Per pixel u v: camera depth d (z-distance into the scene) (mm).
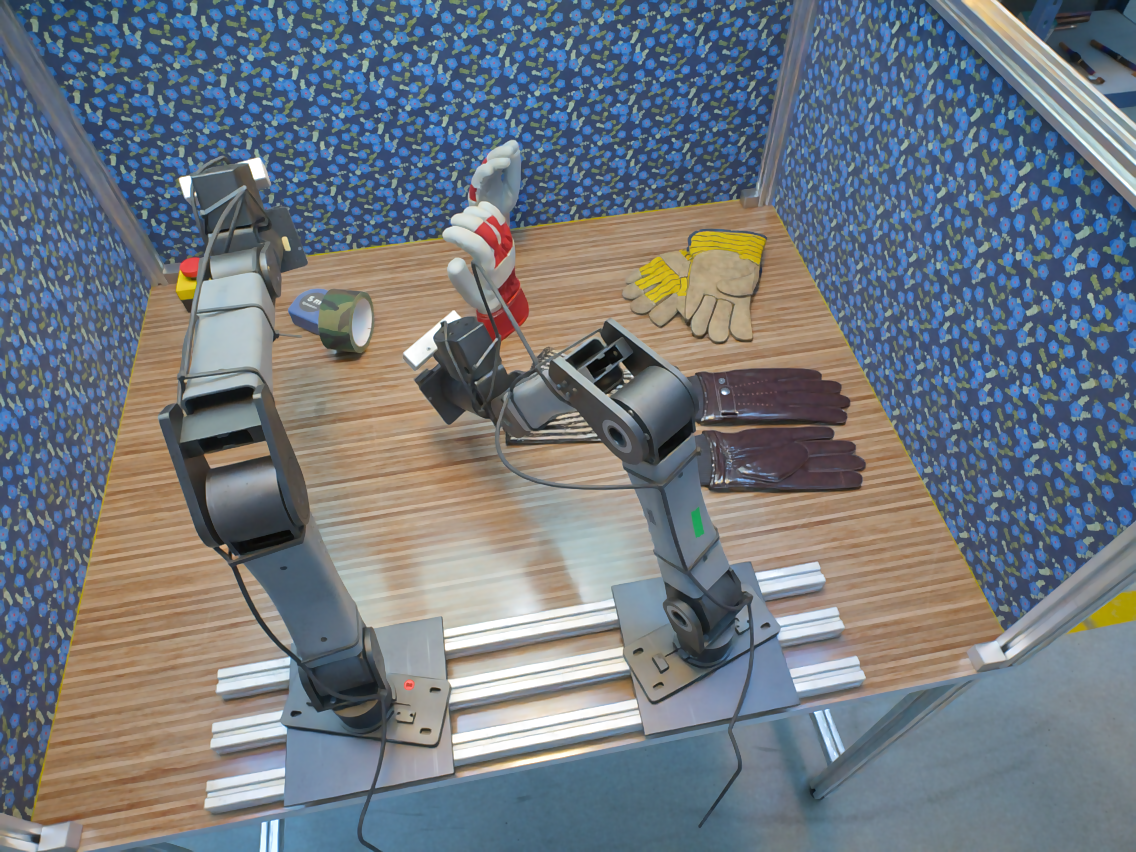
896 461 1131
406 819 1669
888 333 1137
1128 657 1860
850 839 1632
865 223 1154
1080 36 2075
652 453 682
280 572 667
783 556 1040
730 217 1480
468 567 1037
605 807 1677
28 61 1047
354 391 1228
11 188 1002
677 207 1498
